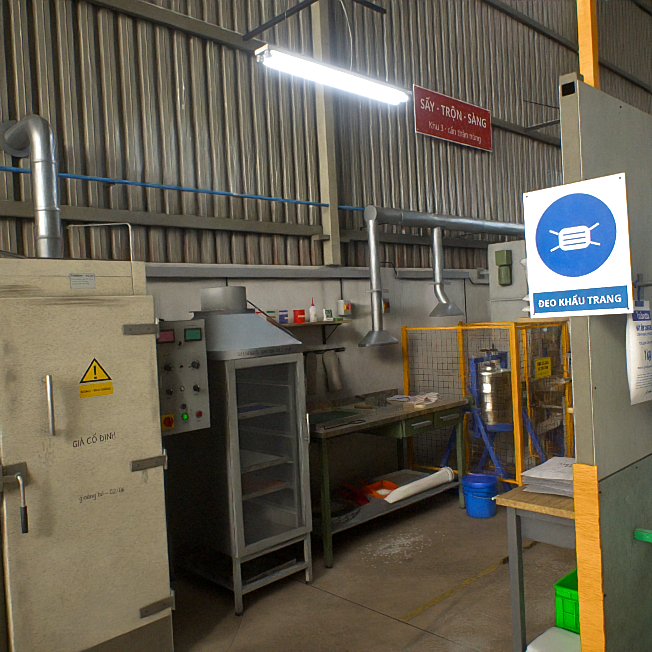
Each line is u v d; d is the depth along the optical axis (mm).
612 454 1916
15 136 3364
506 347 6289
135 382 2833
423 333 5402
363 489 4749
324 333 4982
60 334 2608
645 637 2063
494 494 4773
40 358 2551
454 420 4910
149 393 2879
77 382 2652
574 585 2867
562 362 5484
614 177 1750
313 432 3971
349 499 4603
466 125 6497
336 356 5008
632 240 2066
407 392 5538
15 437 2478
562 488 2545
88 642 2659
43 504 2546
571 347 1868
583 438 1853
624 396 1990
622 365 1985
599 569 1832
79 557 2641
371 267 5139
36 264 2617
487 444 5138
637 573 2029
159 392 3003
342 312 5076
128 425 2805
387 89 4146
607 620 1864
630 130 2076
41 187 3180
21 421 2495
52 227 3200
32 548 2512
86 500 2667
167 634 2912
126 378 2804
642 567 2060
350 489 4971
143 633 2830
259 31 4416
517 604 2574
